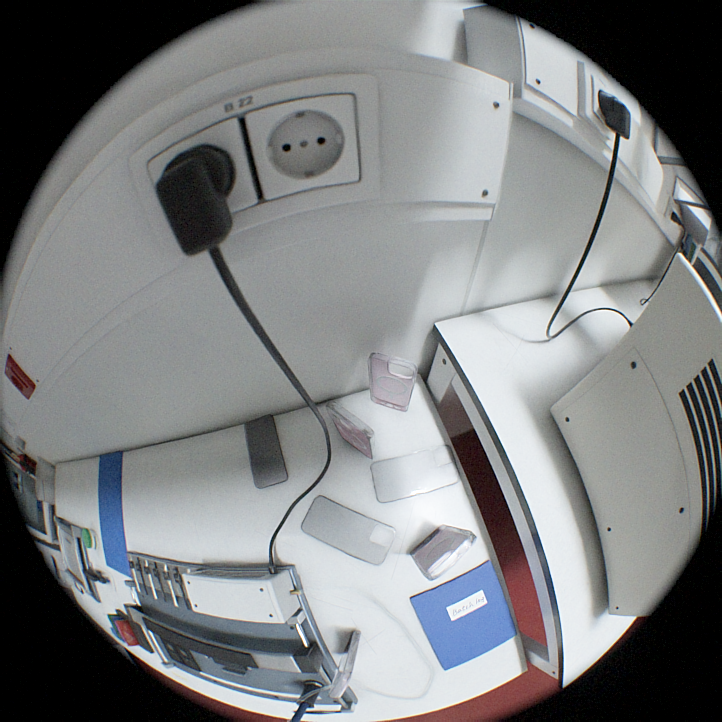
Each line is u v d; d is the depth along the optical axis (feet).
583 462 0.613
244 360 1.003
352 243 0.725
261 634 0.576
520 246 0.901
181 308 0.669
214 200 0.222
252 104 0.166
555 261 1.042
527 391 0.927
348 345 1.155
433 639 0.600
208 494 1.148
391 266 0.849
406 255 0.824
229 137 0.196
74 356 0.326
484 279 1.038
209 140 0.184
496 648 0.464
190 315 0.710
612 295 1.372
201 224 0.232
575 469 0.686
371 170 0.330
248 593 0.594
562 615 0.291
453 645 0.548
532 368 0.993
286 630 0.621
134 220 0.232
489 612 0.651
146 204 0.212
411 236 0.759
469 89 0.198
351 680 0.425
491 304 1.223
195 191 0.190
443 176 0.385
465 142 0.315
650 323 0.285
